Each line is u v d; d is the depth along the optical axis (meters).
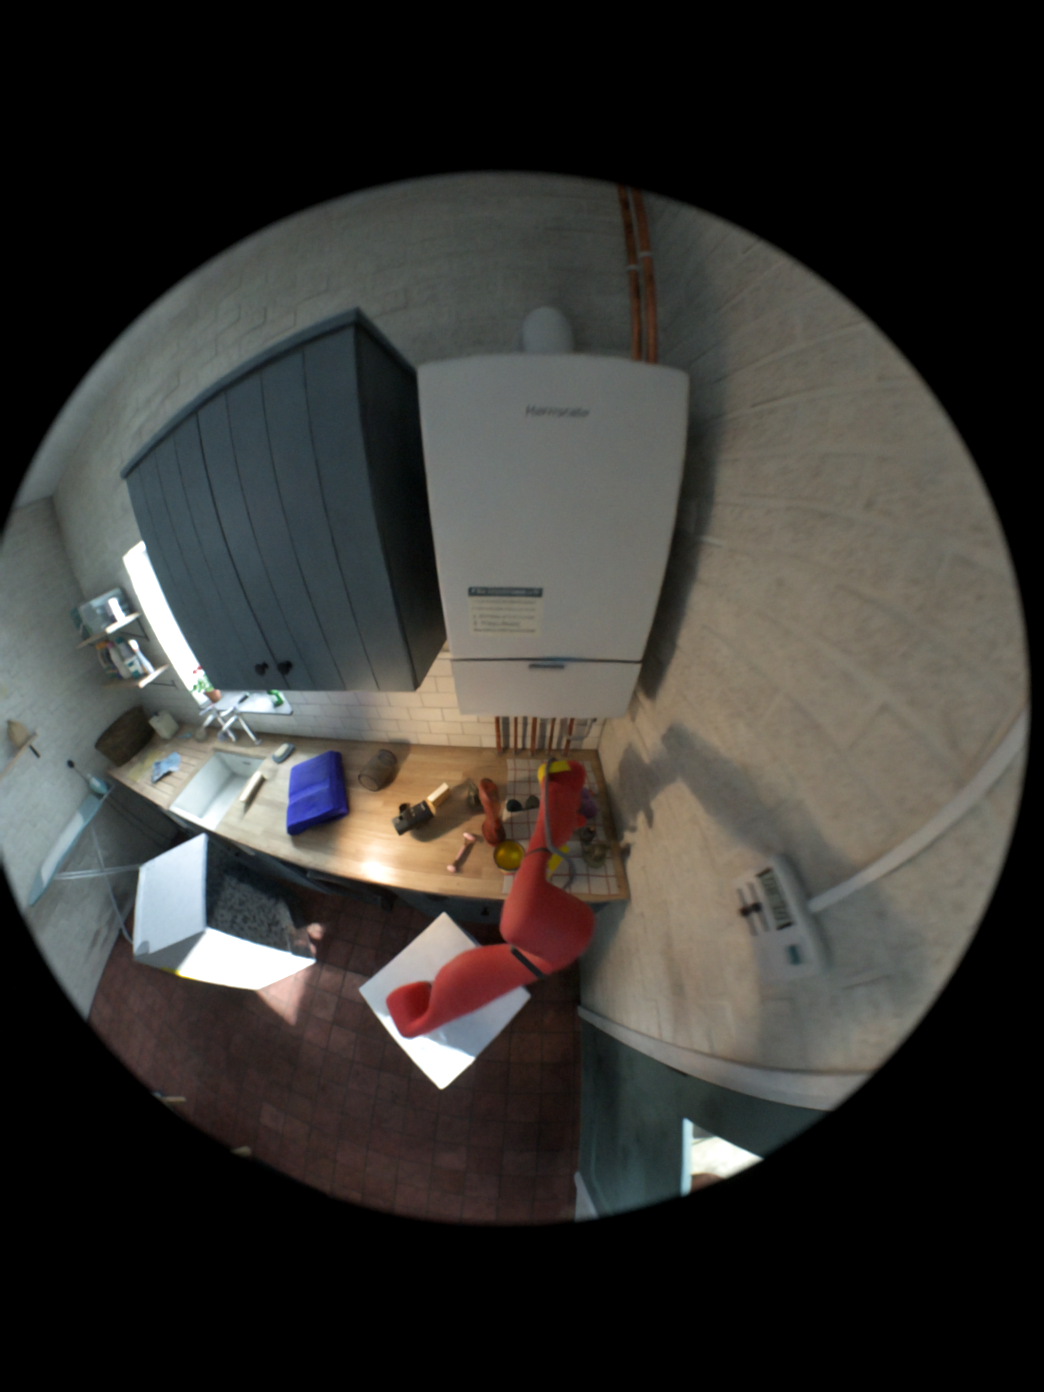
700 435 0.341
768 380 0.157
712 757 0.414
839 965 0.105
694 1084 0.182
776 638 0.276
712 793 0.404
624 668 0.567
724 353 0.198
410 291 0.269
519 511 0.398
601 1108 0.389
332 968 1.024
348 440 0.312
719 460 0.319
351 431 0.304
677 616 0.534
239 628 0.536
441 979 0.311
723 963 0.276
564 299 0.285
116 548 0.589
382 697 1.055
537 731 1.111
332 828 0.870
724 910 0.314
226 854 0.900
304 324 0.284
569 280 0.246
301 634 0.542
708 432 0.320
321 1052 0.649
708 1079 0.160
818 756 0.209
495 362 0.255
